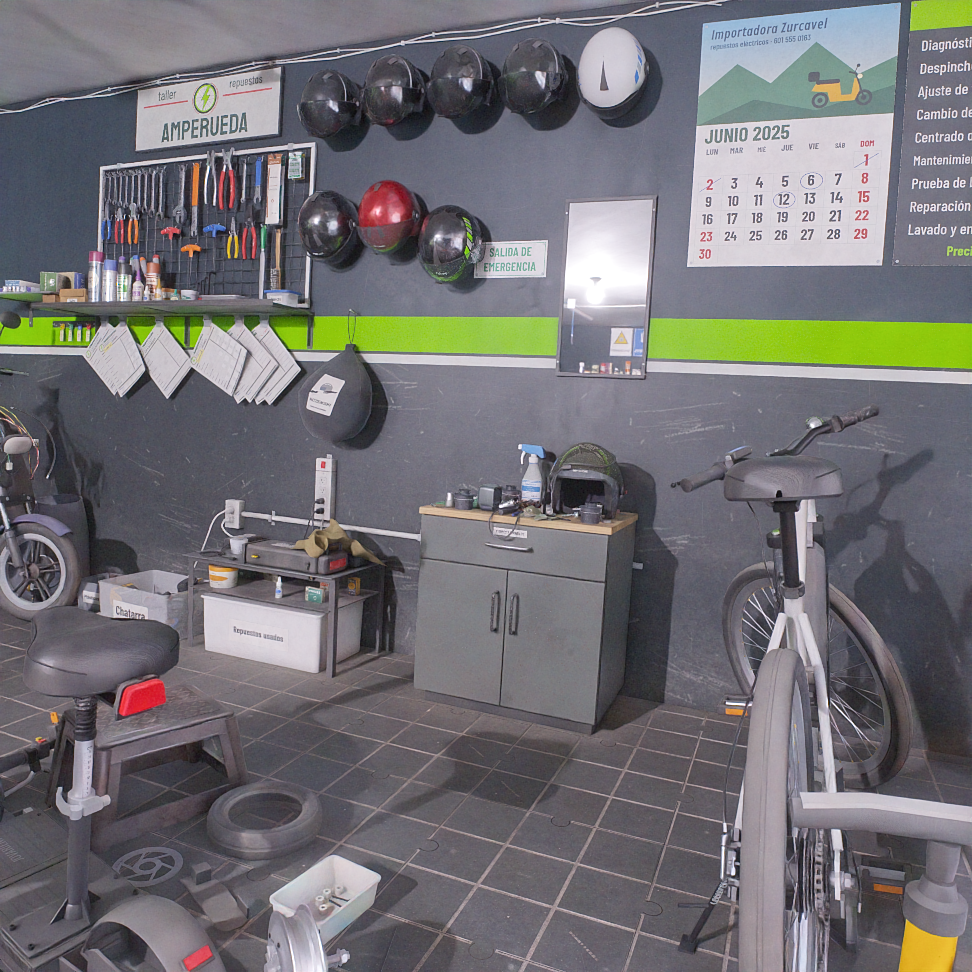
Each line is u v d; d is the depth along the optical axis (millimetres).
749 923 817
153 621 1218
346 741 2187
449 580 2425
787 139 2371
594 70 2387
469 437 2845
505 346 2770
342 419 2814
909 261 2264
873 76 2267
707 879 1603
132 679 1155
